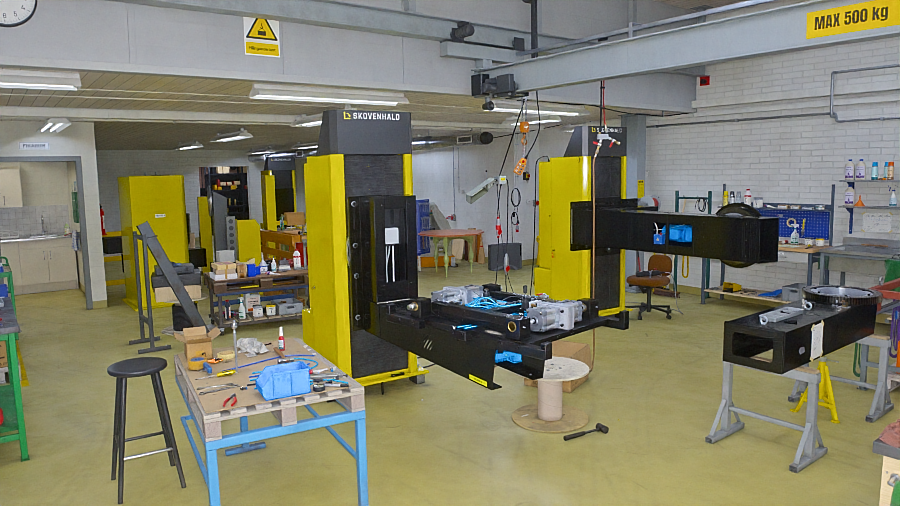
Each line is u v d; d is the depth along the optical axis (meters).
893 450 2.036
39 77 4.532
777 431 4.359
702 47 4.517
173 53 4.814
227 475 3.884
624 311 3.603
